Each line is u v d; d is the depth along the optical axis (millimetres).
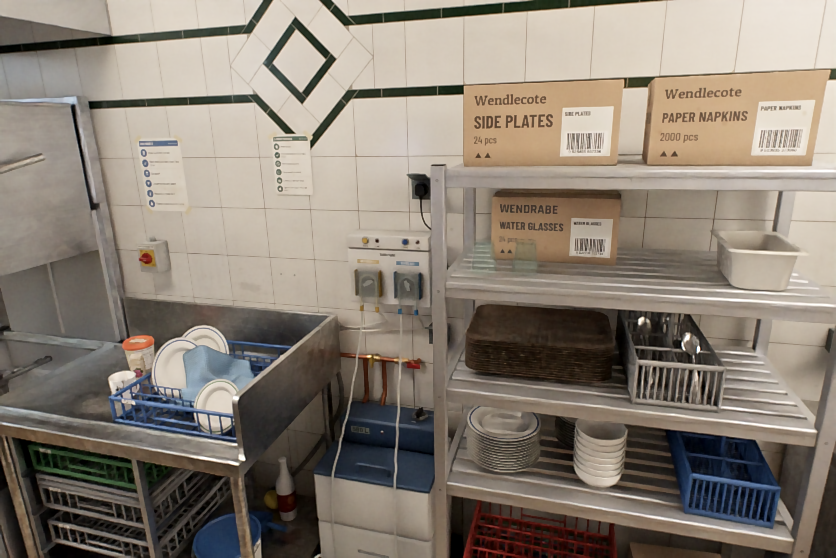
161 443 1609
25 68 2226
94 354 2267
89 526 2221
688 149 1241
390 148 1883
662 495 1480
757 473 1468
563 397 1404
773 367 1567
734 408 1334
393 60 1796
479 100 1328
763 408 1328
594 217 1475
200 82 2018
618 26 1585
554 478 1561
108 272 2320
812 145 1156
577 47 1630
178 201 2194
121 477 1904
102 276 2307
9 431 1733
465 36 1711
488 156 1361
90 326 2410
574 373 1458
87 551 2089
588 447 1461
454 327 2006
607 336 1512
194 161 2122
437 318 1412
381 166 1911
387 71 1811
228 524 1947
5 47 2225
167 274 2318
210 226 2186
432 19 1726
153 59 2047
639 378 1484
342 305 2116
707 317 1743
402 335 2077
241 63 1951
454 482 1555
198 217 2191
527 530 2166
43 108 1994
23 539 1983
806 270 1625
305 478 2422
